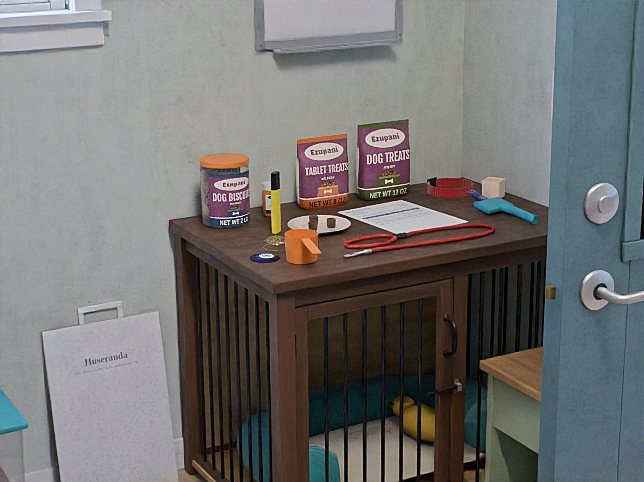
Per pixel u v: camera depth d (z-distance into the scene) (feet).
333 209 11.183
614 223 6.490
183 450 11.552
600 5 6.117
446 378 10.315
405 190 11.585
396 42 11.407
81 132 10.417
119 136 10.584
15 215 10.316
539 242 10.329
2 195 10.224
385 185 11.457
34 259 10.483
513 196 11.564
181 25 10.614
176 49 10.643
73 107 10.334
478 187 11.900
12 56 9.996
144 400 11.069
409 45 11.735
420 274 9.939
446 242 10.151
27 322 10.585
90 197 10.589
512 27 11.327
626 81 6.301
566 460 6.741
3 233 10.304
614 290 6.601
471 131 12.112
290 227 10.455
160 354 11.117
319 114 11.452
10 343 10.557
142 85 10.574
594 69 6.194
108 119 10.502
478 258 10.179
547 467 6.772
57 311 10.690
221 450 10.883
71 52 10.217
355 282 9.662
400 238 10.252
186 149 10.905
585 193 6.357
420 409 10.286
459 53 12.024
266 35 10.979
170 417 11.191
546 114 11.077
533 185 11.382
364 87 11.611
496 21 11.522
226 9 10.774
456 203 11.343
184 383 11.271
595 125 6.281
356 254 9.821
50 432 10.924
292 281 9.285
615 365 6.733
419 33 11.756
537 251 10.458
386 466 10.841
